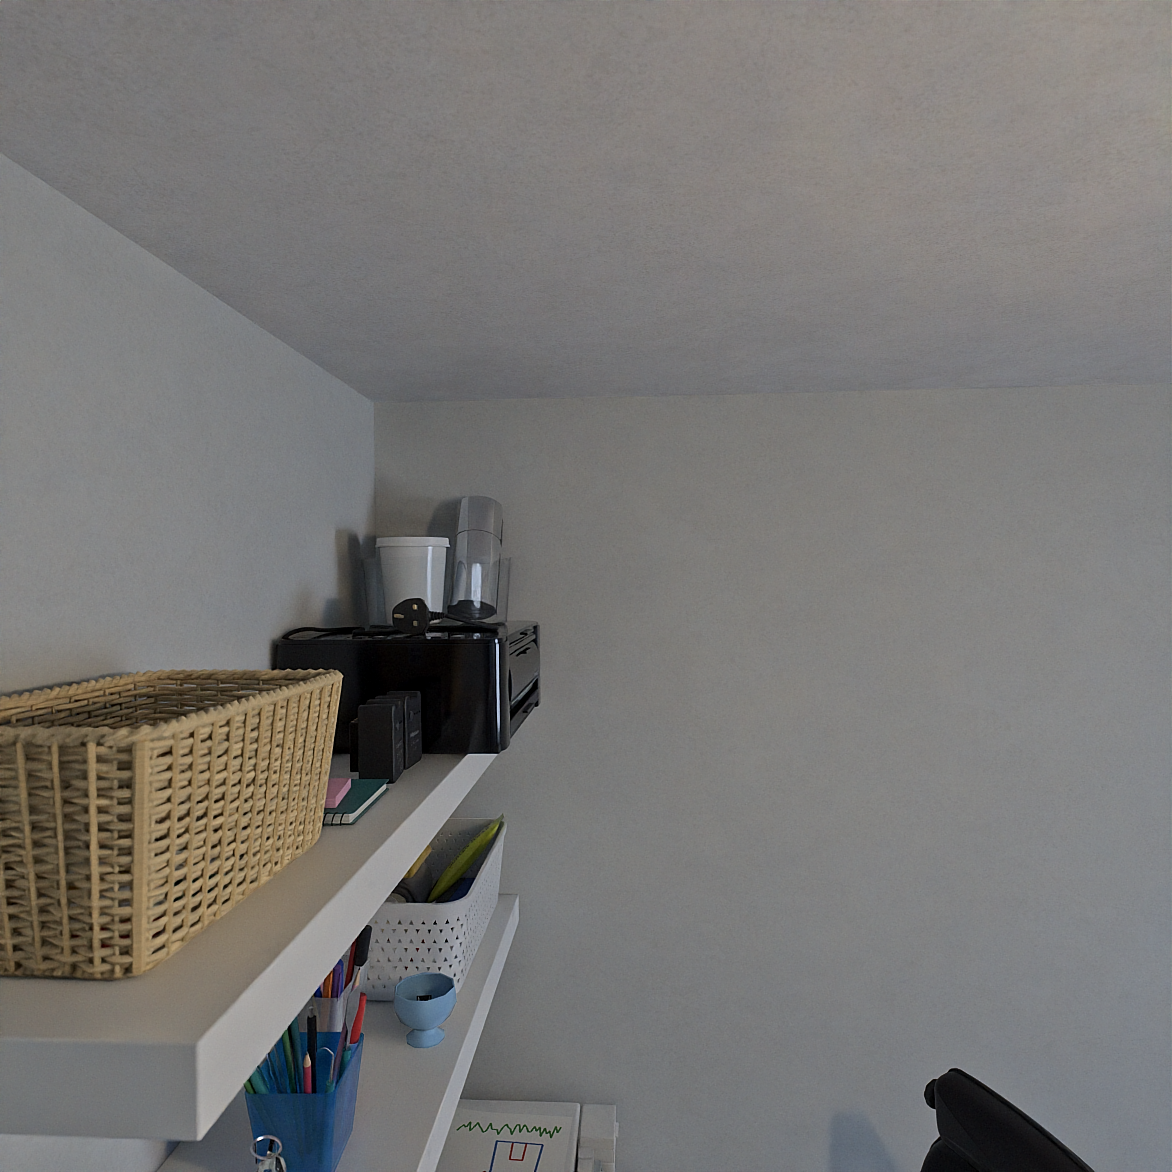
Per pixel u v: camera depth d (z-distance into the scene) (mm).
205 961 493
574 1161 1332
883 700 1467
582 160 644
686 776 1490
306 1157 825
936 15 482
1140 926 1445
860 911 1475
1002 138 619
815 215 748
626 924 1501
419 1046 1015
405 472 1515
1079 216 756
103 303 743
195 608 893
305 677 728
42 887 465
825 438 1467
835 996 1479
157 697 740
